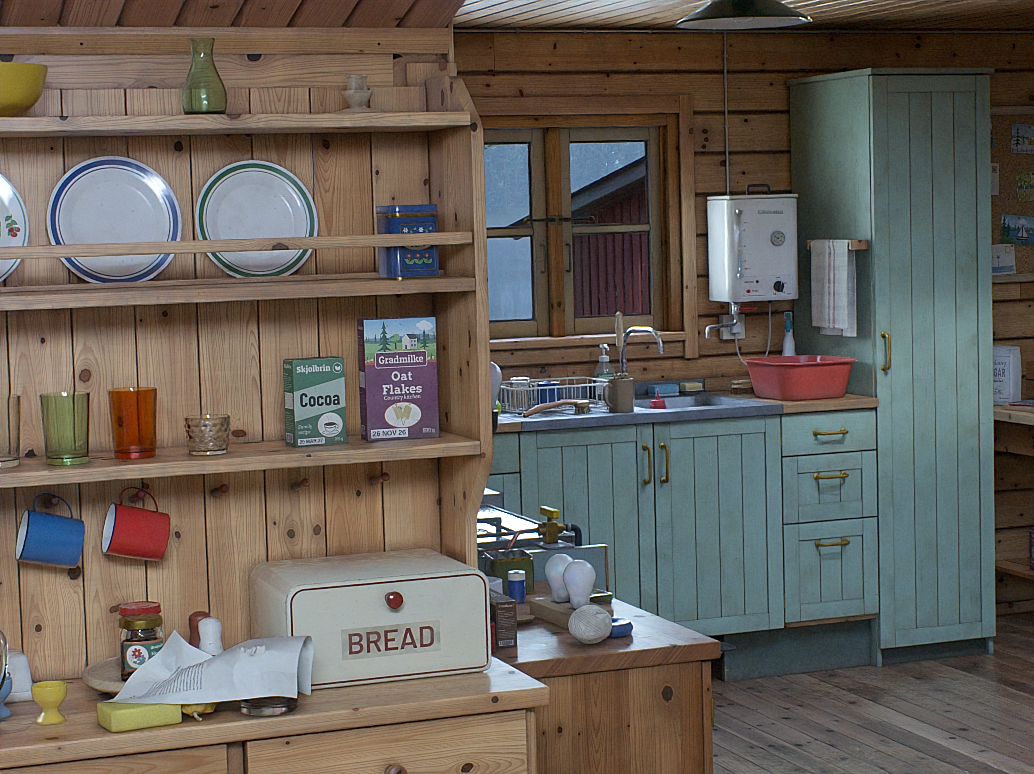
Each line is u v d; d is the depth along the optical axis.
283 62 3.273
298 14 3.224
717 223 7.218
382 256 3.193
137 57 3.194
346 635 3.080
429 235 3.135
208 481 3.246
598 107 7.158
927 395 7.029
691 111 7.279
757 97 7.377
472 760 3.030
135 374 3.196
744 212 7.151
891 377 6.977
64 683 2.928
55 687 2.899
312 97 3.263
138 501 3.210
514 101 7.052
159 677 3.015
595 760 3.573
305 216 3.246
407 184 3.326
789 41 7.406
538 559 4.301
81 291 3.033
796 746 6.052
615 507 6.661
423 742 3.002
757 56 7.367
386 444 3.171
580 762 3.564
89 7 3.078
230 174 3.216
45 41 3.133
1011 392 7.563
